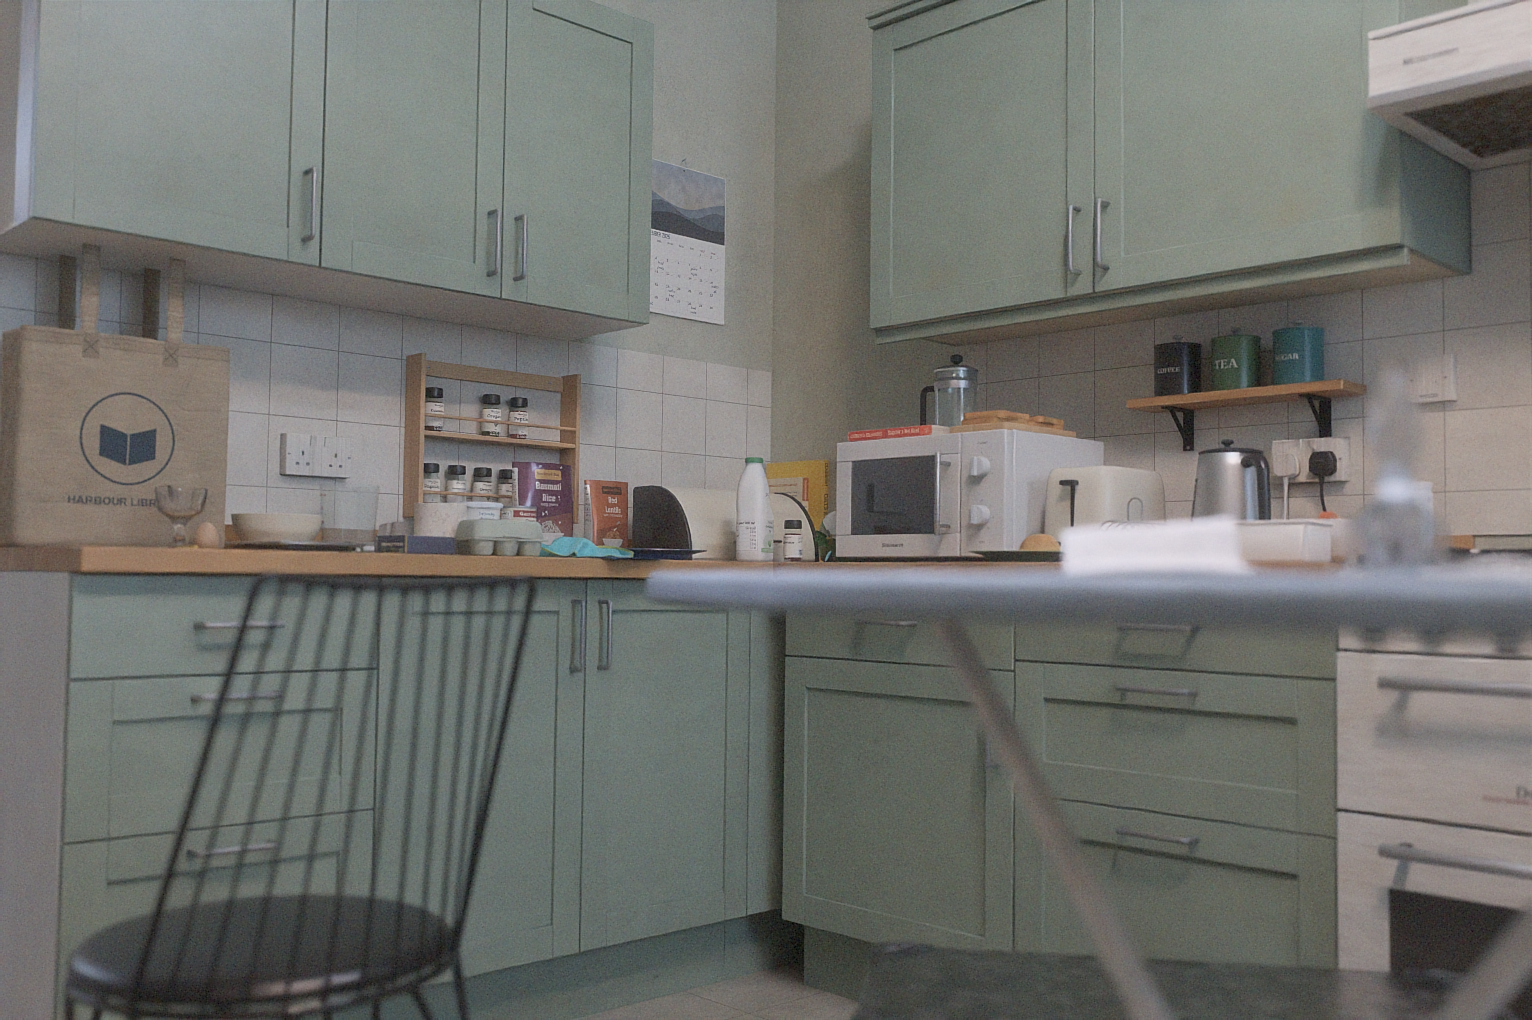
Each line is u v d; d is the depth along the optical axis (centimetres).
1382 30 222.9
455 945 161.3
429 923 163.1
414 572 240.2
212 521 258.3
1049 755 249.3
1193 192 262.1
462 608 251.0
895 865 274.1
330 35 264.1
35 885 211.5
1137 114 271.5
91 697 206.8
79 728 205.5
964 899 261.6
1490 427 251.2
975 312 298.3
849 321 367.9
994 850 256.1
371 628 238.5
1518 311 248.6
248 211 252.9
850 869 282.7
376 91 271.4
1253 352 276.7
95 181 234.7
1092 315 299.3
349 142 266.3
